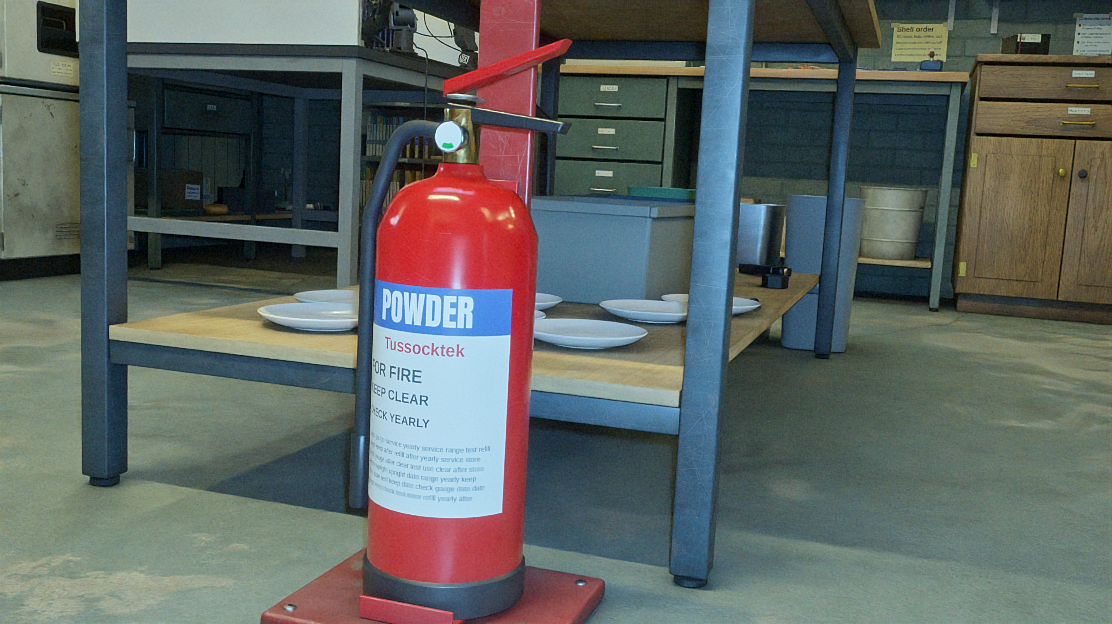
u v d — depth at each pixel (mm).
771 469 1612
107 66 1283
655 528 1310
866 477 1595
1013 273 3829
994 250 3841
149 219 3304
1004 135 4062
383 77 3173
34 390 1873
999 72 3775
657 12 2263
